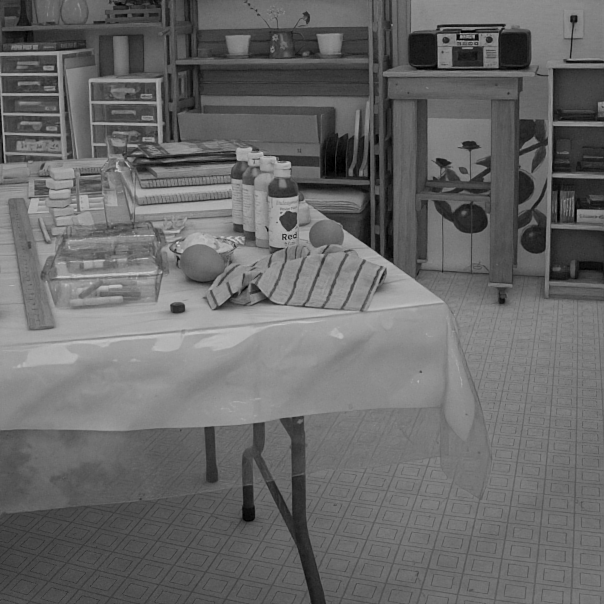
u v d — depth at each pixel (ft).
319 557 6.020
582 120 11.061
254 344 4.044
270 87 13.967
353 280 4.477
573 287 11.193
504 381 8.837
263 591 5.656
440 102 12.868
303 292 4.396
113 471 7.338
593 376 8.801
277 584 5.728
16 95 14.294
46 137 15.186
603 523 6.180
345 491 6.902
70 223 5.811
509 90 10.831
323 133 12.963
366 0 13.362
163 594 5.651
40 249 5.481
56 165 8.187
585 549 5.880
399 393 4.193
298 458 4.980
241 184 5.718
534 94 12.375
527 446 7.452
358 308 4.214
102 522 6.549
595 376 8.797
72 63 14.262
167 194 6.486
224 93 14.255
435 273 12.629
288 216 5.136
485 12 12.499
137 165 7.101
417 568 5.824
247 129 13.165
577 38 12.032
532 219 12.304
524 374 8.976
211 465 7.108
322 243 5.125
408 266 11.591
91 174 8.022
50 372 3.867
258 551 6.125
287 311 4.225
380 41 12.364
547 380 8.789
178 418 3.997
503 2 12.394
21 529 6.449
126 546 6.224
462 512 6.492
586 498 6.542
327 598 5.552
